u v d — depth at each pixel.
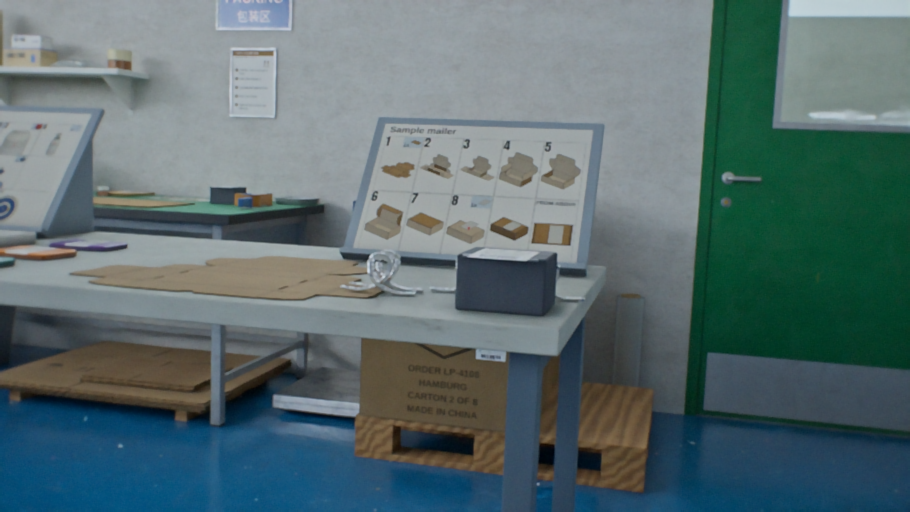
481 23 3.866
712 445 3.409
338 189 4.104
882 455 3.372
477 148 1.734
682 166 3.719
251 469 2.954
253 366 3.643
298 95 4.106
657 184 3.751
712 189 3.727
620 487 2.901
